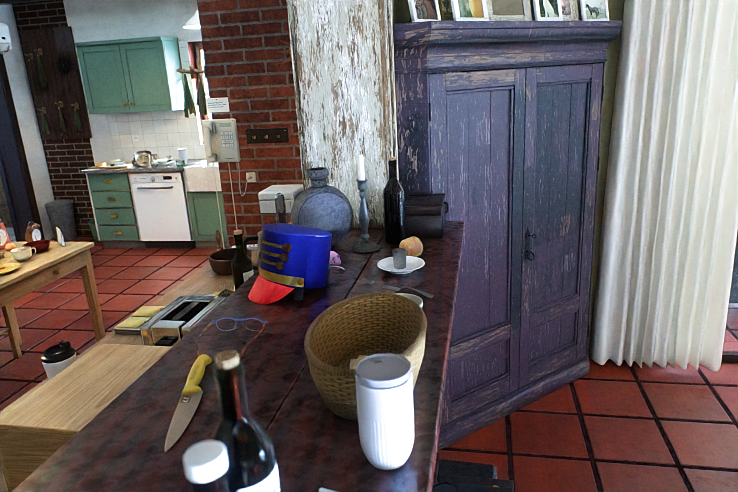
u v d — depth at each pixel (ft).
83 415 3.833
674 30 8.777
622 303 10.361
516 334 9.374
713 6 8.623
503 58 7.926
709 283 9.872
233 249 8.701
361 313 4.013
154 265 18.744
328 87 6.840
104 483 2.848
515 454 8.653
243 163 11.494
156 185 19.698
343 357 3.879
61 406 3.958
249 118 11.194
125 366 4.472
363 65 6.685
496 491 5.148
